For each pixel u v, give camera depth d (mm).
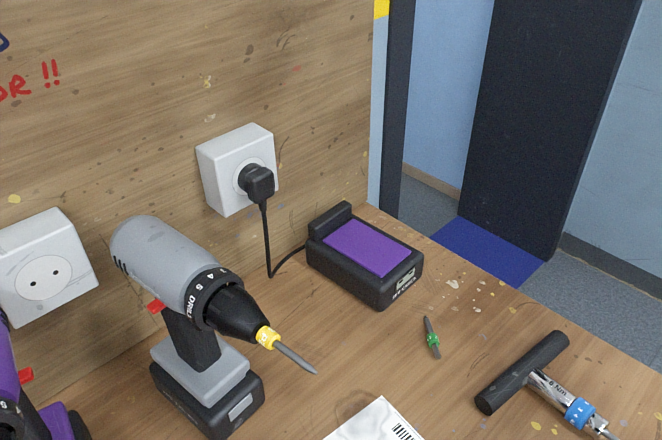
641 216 1790
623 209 1826
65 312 566
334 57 680
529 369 600
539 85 1738
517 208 2038
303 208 779
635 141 1691
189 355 521
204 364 533
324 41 655
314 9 619
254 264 758
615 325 1802
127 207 561
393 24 749
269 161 623
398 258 705
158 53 506
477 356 644
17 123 445
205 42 537
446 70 2114
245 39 570
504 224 2123
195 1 509
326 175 782
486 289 732
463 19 1952
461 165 2285
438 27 2049
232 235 697
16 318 482
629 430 565
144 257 452
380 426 573
